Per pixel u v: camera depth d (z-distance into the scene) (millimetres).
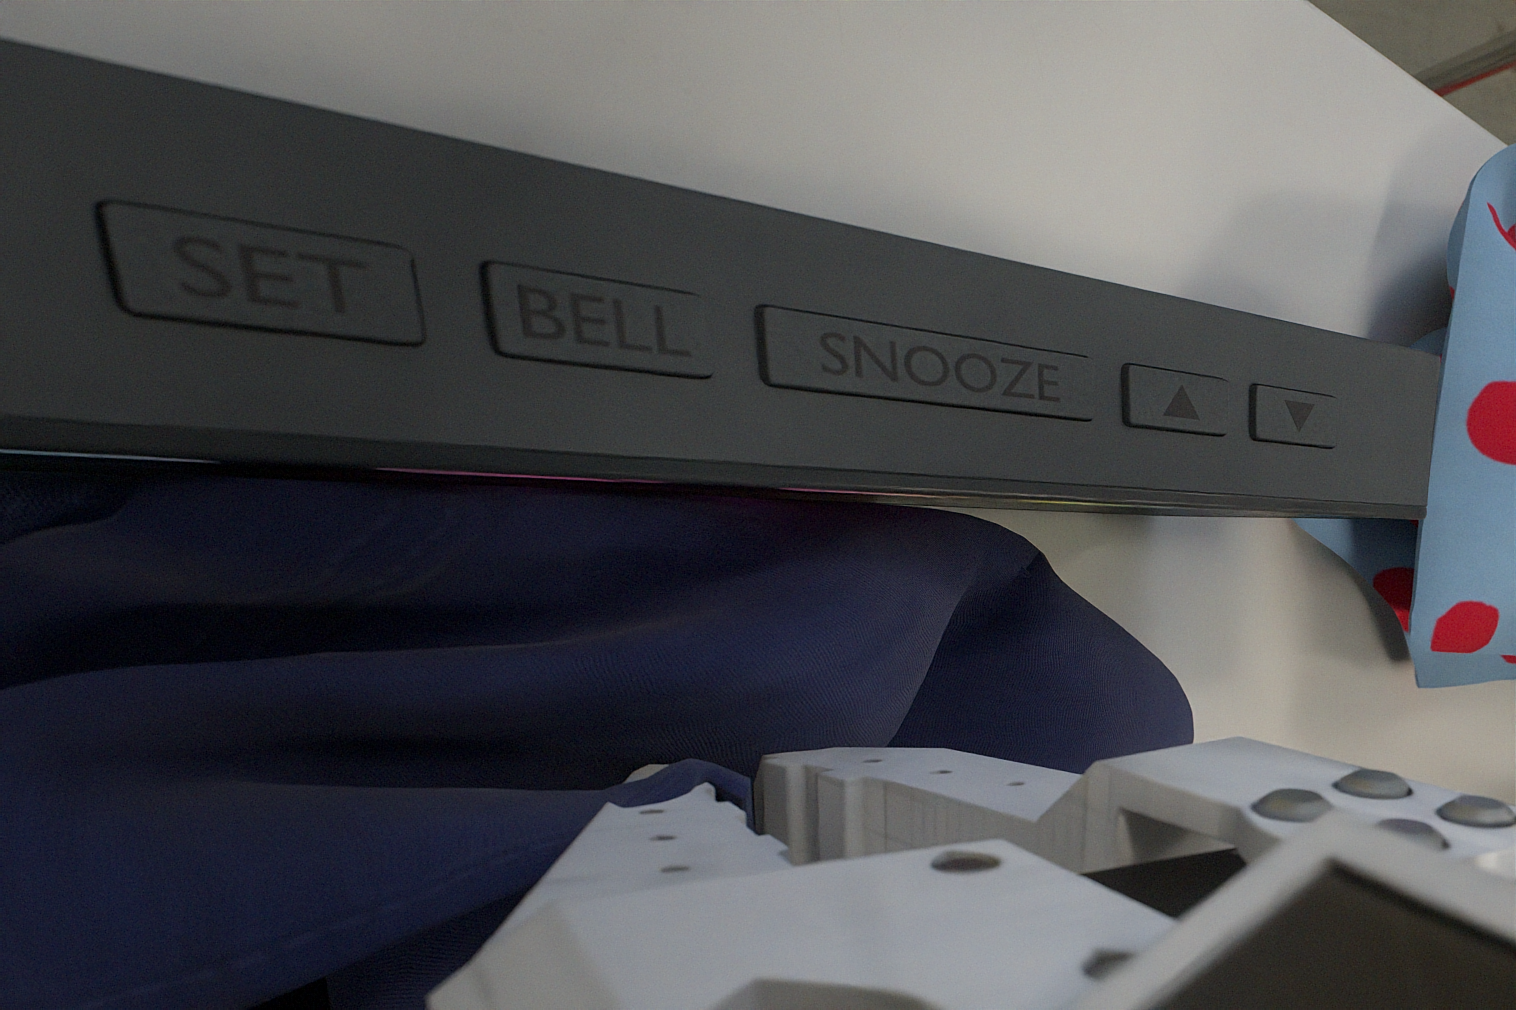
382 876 96
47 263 74
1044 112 188
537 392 95
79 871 86
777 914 71
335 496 103
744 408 106
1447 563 217
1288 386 156
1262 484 156
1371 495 172
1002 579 167
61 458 116
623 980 61
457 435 91
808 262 108
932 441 120
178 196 78
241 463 123
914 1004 63
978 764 131
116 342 77
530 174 91
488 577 116
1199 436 146
